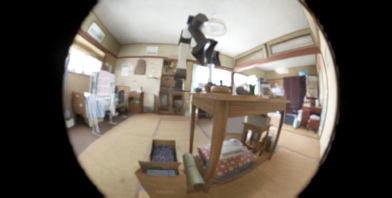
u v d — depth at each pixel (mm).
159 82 2679
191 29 321
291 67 2567
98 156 236
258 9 826
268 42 1738
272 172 395
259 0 588
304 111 1088
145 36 1996
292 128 1257
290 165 337
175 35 2189
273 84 3826
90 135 367
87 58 557
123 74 2217
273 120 2198
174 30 1936
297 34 721
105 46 1164
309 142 433
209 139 1262
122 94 1731
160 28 1762
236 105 353
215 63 661
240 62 3124
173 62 2513
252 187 320
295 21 471
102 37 823
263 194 196
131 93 2004
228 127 1505
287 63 2449
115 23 880
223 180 448
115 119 1257
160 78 2435
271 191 182
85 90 690
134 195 149
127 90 2257
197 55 367
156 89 2657
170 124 1755
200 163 683
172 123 1834
